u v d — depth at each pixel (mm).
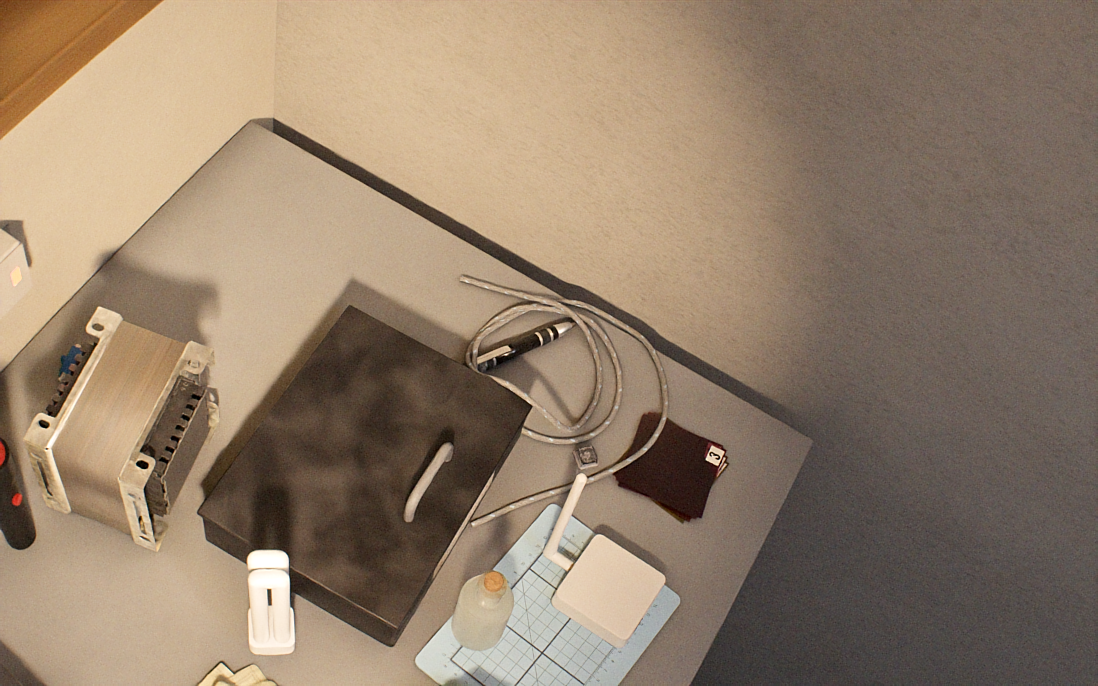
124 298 1036
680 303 1116
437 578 947
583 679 918
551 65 995
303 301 1070
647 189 1038
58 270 987
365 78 1118
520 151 1083
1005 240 882
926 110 842
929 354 1002
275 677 876
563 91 1008
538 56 995
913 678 1355
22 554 886
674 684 932
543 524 987
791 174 948
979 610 1205
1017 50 770
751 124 934
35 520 904
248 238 1097
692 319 1123
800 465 1069
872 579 1260
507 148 1089
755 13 861
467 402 984
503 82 1035
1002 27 765
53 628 859
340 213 1132
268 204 1123
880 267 966
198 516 937
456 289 1108
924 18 792
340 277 1092
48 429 836
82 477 853
